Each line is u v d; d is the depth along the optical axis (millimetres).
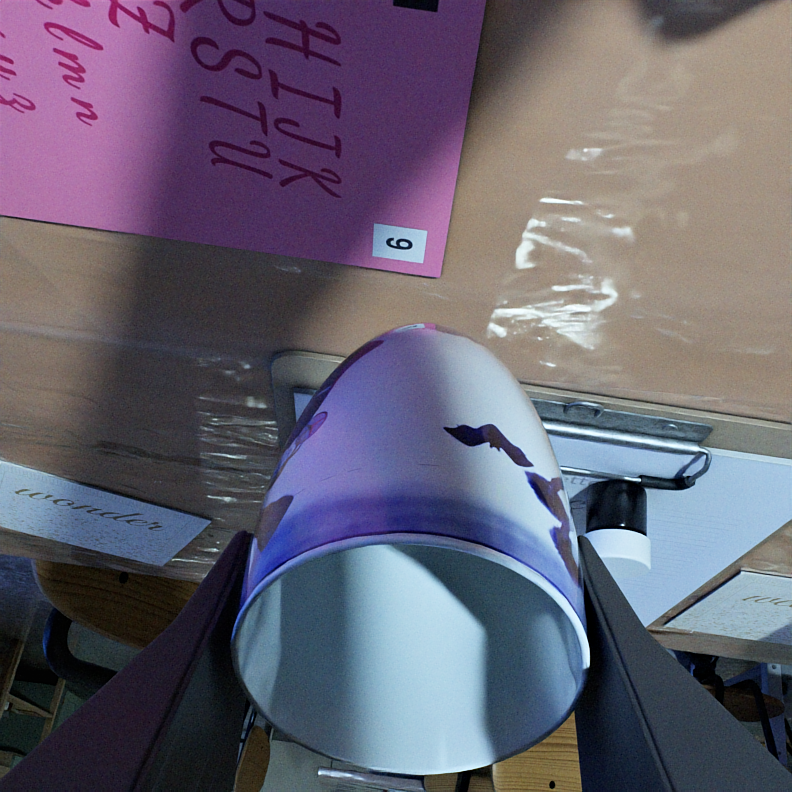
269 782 7531
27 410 417
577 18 193
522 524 131
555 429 349
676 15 189
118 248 291
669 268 265
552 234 258
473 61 205
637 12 190
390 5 194
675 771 110
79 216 276
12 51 219
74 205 271
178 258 292
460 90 213
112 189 262
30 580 3992
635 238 255
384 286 291
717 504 400
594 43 198
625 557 371
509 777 1172
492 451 140
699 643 638
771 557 467
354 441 141
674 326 291
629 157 227
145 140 242
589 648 145
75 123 239
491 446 141
